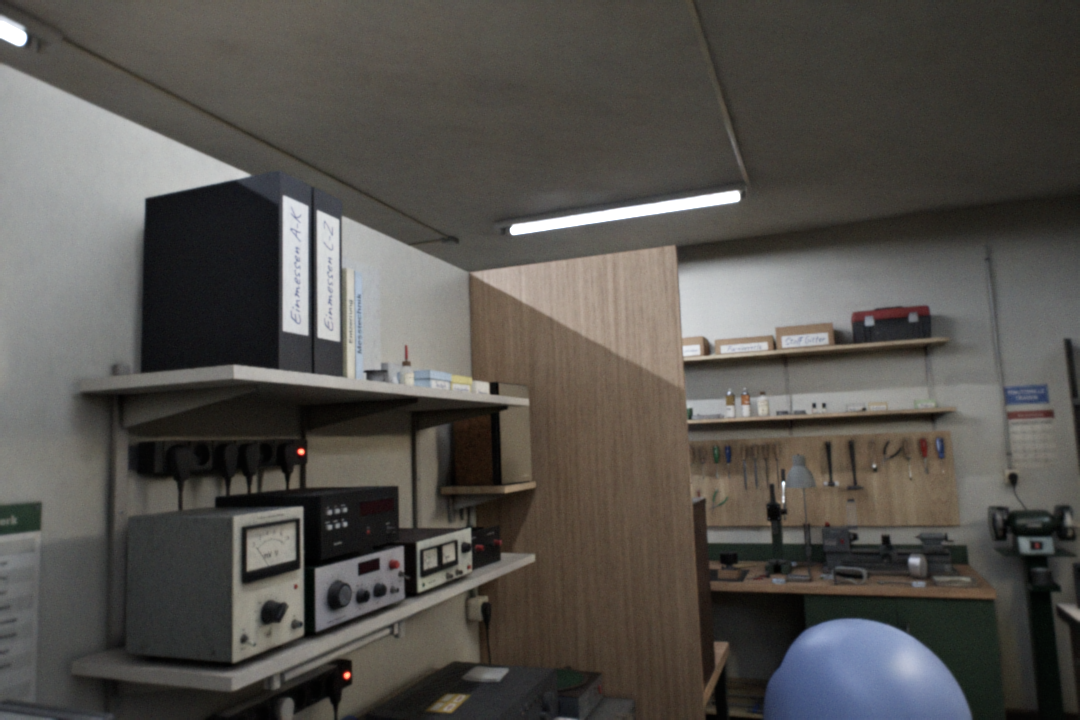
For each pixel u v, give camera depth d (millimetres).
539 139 2895
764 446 4243
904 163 3305
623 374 2270
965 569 3721
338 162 3044
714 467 4365
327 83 2388
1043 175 3530
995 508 3623
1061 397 3788
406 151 2960
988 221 3984
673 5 2033
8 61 2173
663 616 2158
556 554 2293
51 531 1095
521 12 2038
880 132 2951
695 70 2398
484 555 1827
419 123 2710
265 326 1149
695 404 4461
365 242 1931
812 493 4157
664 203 3607
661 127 2827
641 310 2269
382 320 1978
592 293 2331
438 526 2171
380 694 1836
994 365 3911
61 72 2248
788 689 1670
